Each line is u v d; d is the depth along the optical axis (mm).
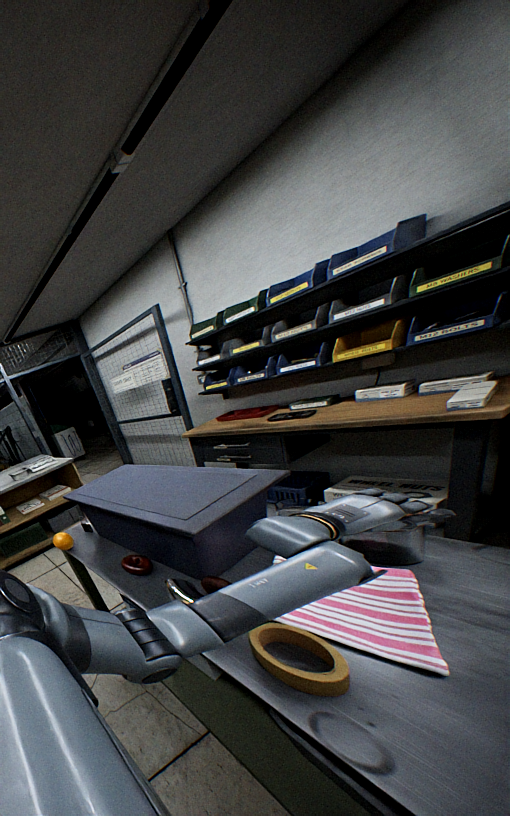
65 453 4802
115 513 655
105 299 2123
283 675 359
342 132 929
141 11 548
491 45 696
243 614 326
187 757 797
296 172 1053
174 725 877
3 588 216
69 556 981
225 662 416
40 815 68
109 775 77
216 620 330
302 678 338
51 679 109
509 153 746
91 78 631
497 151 756
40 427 4444
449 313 932
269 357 1426
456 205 842
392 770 271
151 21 570
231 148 1047
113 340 2289
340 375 1268
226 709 733
